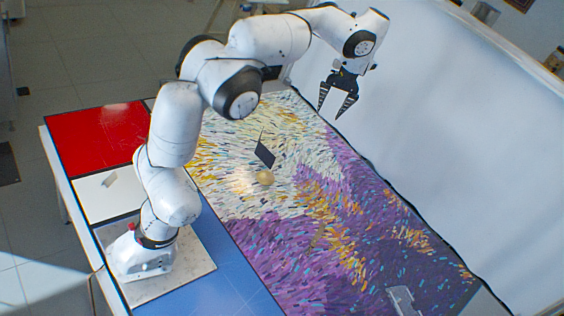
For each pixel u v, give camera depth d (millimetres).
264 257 1270
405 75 1593
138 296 1022
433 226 1665
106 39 3105
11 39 2690
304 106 2036
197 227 1266
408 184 1723
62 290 1591
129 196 1259
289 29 751
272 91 2038
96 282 1677
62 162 1257
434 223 1657
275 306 1154
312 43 1967
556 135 1196
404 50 1564
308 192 1569
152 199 876
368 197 1675
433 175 1623
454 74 1423
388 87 1670
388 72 1655
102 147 1368
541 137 1235
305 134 1855
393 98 1669
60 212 1858
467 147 1471
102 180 1265
